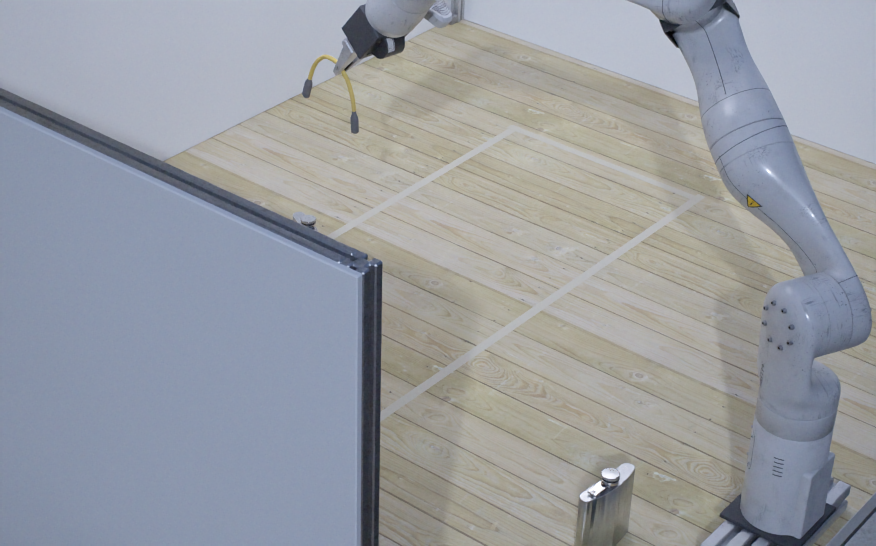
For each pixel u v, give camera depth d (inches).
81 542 56.97
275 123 118.06
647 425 90.91
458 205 109.55
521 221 108.14
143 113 109.92
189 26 110.39
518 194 110.97
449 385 93.32
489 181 112.28
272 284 44.89
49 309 52.19
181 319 48.10
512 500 85.42
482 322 98.52
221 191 45.98
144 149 111.22
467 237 106.30
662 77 124.01
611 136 118.09
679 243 106.53
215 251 45.82
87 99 105.53
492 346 96.54
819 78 115.92
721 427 90.98
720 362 95.97
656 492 86.31
